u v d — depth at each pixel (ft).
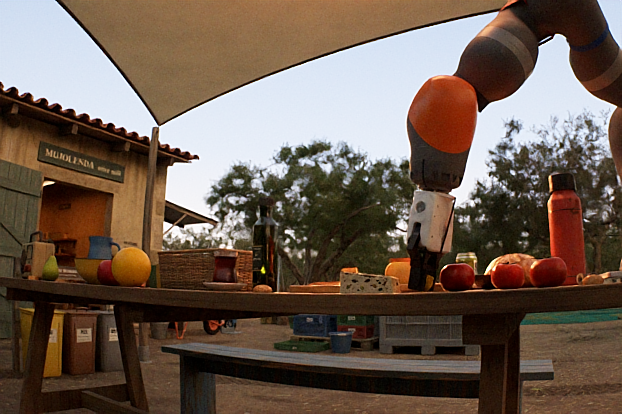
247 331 26.323
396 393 5.705
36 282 4.074
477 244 60.157
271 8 8.412
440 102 2.472
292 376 6.441
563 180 3.054
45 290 3.955
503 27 2.558
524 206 39.590
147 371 11.865
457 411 8.137
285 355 6.753
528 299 1.977
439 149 2.491
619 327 19.441
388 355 16.546
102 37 8.849
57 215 27.910
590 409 7.002
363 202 41.236
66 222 27.133
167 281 4.085
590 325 22.216
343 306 2.429
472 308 2.100
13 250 14.887
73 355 10.169
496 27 2.583
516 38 2.514
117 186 20.614
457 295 2.148
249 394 9.924
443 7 8.616
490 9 8.664
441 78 2.517
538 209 39.490
